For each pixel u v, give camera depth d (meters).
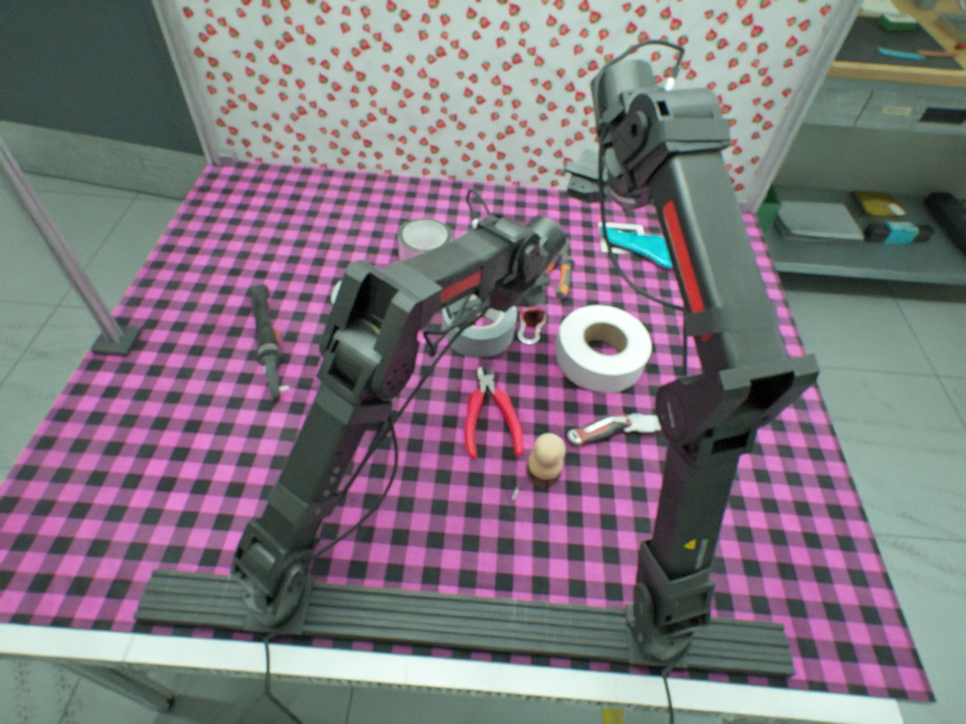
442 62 1.179
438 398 0.987
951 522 1.729
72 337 1.961
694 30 1.105
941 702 1.427
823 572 0.839
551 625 0.755
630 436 0.963
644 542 0.666
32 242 2.233
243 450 0.904
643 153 0.520
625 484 0.907
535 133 1.282
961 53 1.626
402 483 0.885
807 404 1.027
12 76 2.139
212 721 1.312
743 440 0.536
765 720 0.756
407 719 1.335
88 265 2.175
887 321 2.244
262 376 0.994
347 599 0.757
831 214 2.244
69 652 0.722
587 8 1.088
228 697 1.342
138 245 2.259
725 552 0.848
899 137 2.269
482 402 0.987
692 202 0.485
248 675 0.750
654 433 0.969
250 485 0.869
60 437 0.900
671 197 0.500
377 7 1.109
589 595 0.798
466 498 0.876
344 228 1.249
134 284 1.109
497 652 0.747
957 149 2.295
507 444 0.939
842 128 2.253
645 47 1.133
